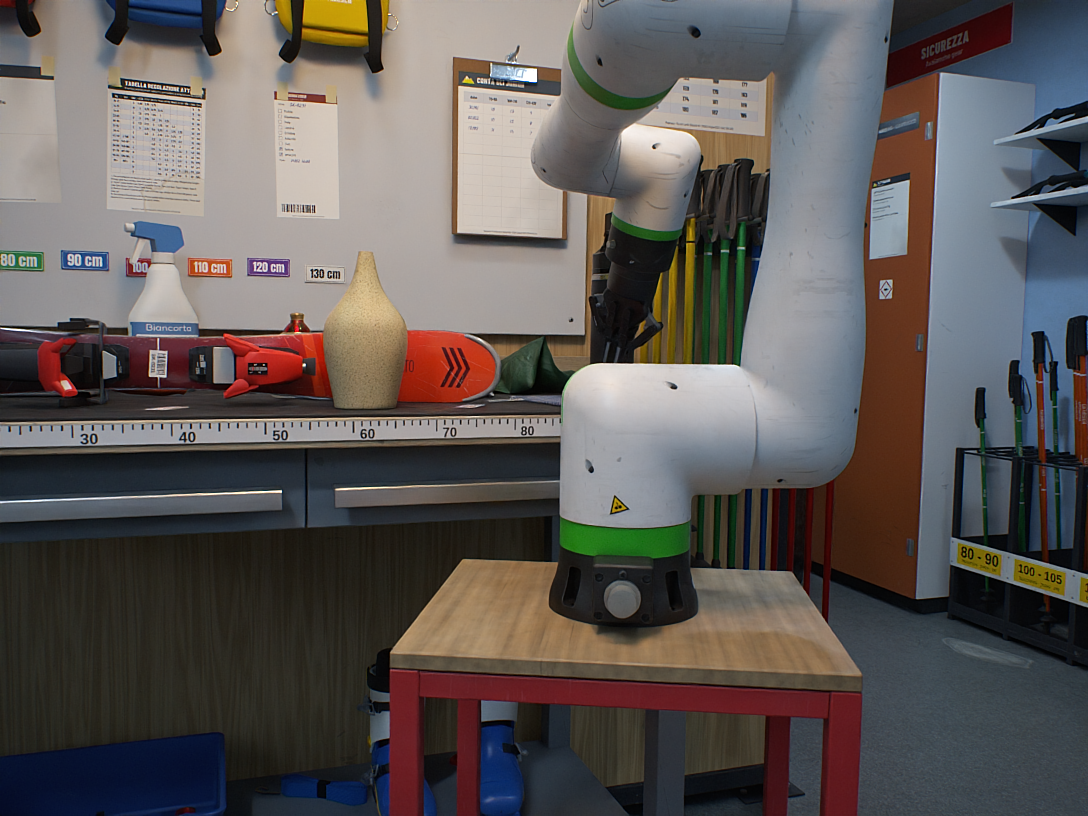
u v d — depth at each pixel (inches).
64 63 58.53
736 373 37.46
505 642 33.83
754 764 80.22
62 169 58.94
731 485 37.32
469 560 46.26
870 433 143.99
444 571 70.03
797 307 36.17
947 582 137.49
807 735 93.89
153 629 63.74
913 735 94.26
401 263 66.23
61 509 40.62
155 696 64.11
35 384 45.96
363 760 69.14
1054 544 133.78
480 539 70.75
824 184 35.34
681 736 52.98
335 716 68.22
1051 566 117.88
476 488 46.58
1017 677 111.20
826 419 36.77
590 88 37.86
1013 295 137.37
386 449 46.33
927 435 134.29
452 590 40.71
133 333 57.26
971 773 86.06
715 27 33.11
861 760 88.43
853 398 37.22
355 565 67.85
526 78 66.79
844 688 31.15
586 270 71.84
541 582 42.26
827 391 36.51
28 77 57.95
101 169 59.65
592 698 32.11
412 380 51.67
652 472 35.85
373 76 64.63
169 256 58.18
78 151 59.16
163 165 60.78
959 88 131.48
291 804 61.13
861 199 35.96
